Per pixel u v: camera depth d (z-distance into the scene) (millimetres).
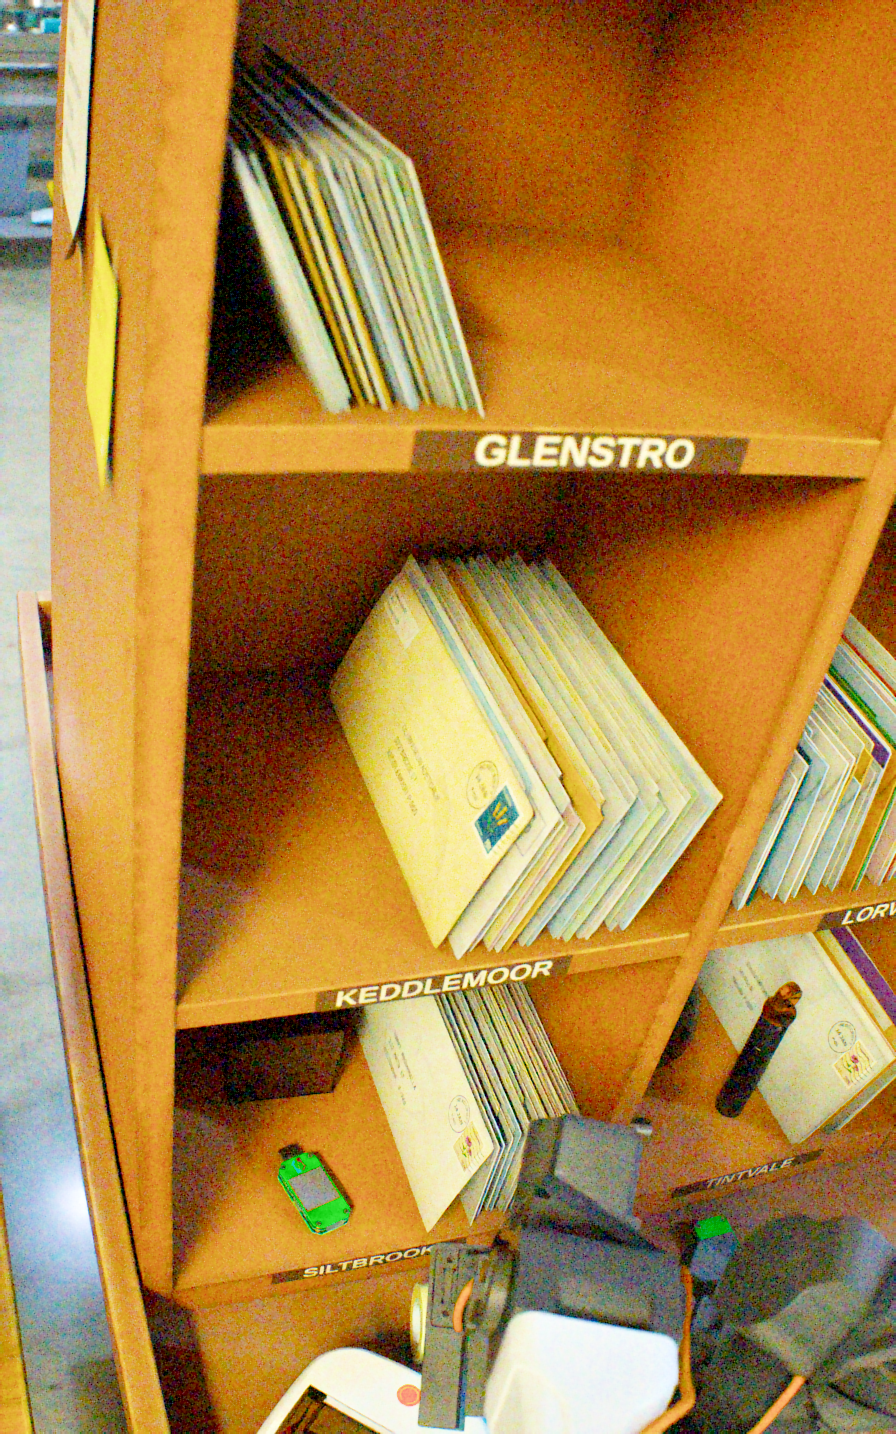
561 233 677
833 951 978
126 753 516
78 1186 1670
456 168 642
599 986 790
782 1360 482
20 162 4293
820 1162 951
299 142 406
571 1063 837
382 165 388
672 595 674
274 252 388
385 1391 707
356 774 746
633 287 613
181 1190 831
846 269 507
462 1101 819
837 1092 912
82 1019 903
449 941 651
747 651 609
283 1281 803
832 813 673
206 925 634
